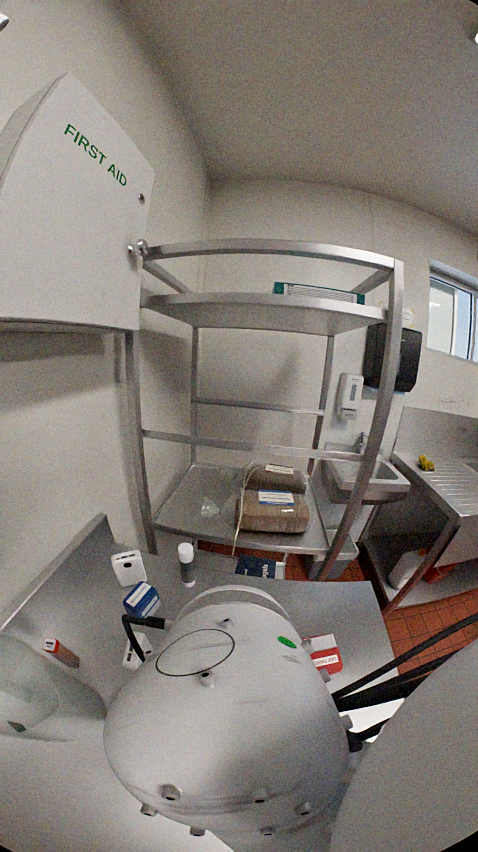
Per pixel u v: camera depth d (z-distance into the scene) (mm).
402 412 1076
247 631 59
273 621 72
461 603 682
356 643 250
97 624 273
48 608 246
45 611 237
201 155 661
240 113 387
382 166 504
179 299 426
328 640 249
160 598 361
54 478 338
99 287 264
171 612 333
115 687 168
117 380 518
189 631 63
